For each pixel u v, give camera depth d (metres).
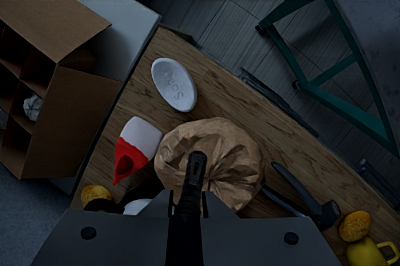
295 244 0.087
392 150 0.416
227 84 0.383
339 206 0.440
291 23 1.120
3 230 0.495
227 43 1.196
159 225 0.094
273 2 1.092
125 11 0.501
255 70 1.231
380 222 0.445
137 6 0.495
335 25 1.088
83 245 0.078
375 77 0.337
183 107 0.371
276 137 0.405
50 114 0.454
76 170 0.624
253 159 0.313
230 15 1.143
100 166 0.466
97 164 0.465
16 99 0.480
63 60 0.410
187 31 1.195
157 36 0.366
